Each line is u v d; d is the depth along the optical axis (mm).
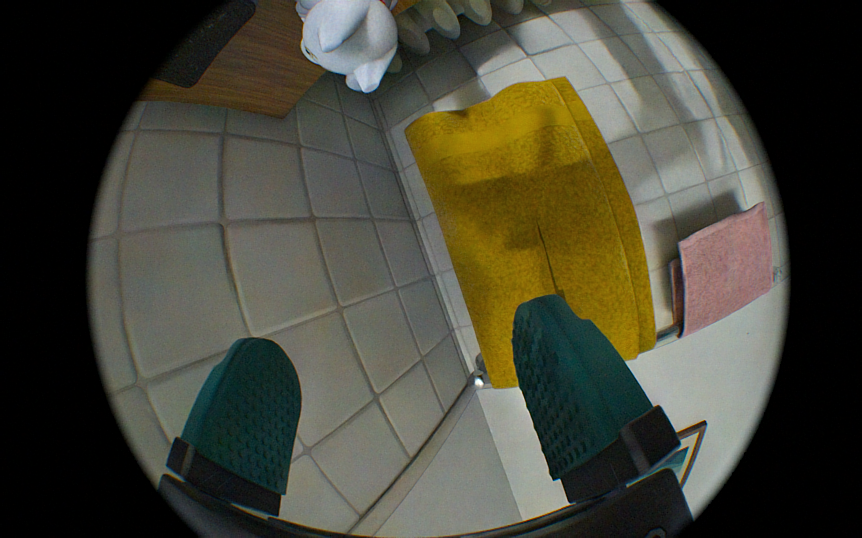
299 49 120
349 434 200
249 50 90
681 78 158
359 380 239
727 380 197
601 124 274
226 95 119
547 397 54
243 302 156
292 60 129
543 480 421
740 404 163
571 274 271
